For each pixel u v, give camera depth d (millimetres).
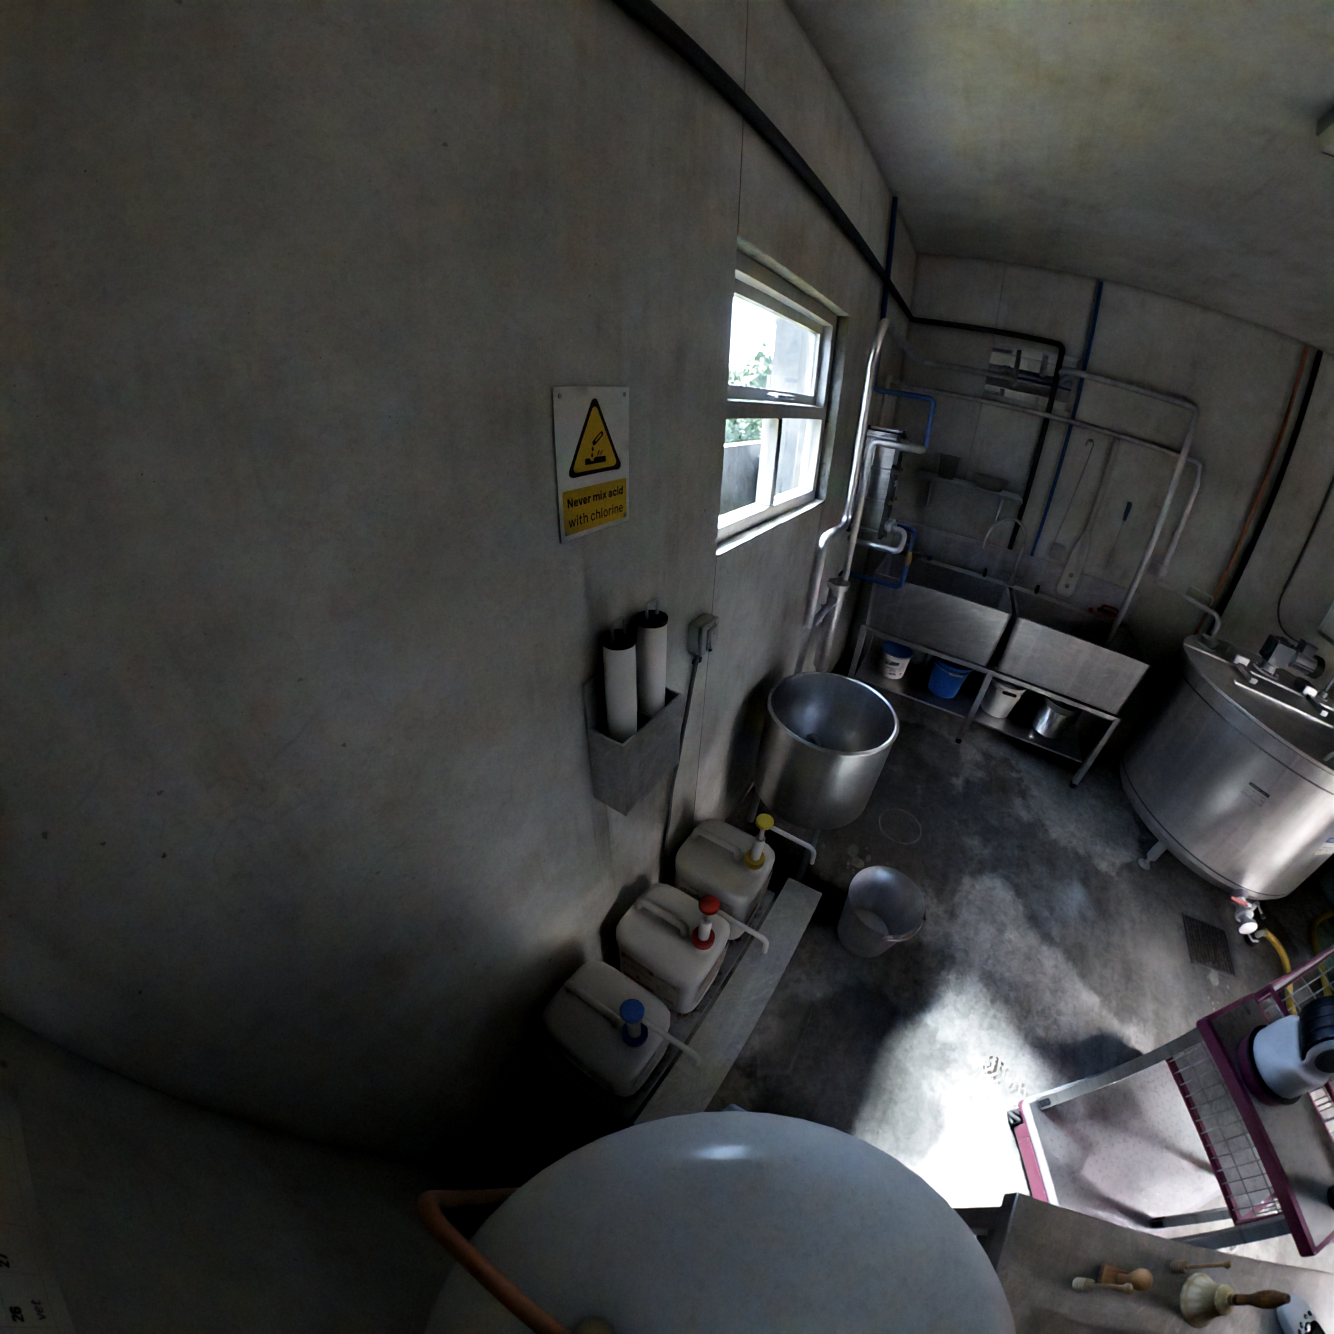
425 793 588
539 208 397
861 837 2017
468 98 267
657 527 846
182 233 170
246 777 369
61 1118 144
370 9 154
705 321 730
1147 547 1818
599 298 529
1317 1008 335
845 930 1532
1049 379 2730
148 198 138
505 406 491
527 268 427
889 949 1554
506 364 466
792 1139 295
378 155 246
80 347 152
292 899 441
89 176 99
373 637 458
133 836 275
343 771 470
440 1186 765
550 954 1057
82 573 206
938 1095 1090
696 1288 185
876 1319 156
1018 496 2173
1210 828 1324
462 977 776
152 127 110
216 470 272
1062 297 1617
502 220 373
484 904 773
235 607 323
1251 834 1161
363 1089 603
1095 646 1875
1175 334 1361
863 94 741
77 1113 164
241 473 290
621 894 1312
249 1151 351
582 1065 996
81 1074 200
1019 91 550
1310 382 989
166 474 239
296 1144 461
